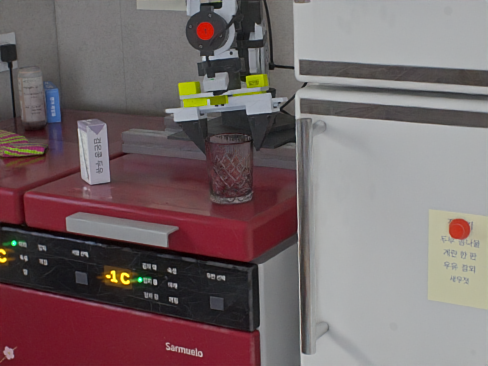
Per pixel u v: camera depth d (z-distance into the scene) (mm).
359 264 1527
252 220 1654
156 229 1688
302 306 1520
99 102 2655
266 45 2003
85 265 1818
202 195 1792
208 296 1702
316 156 1519
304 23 1477
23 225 1904
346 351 1574
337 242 1536
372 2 1419
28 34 2580
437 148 1424
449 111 1401
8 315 1942
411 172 1451
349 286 1544
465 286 1452
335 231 1533
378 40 1428
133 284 1775
